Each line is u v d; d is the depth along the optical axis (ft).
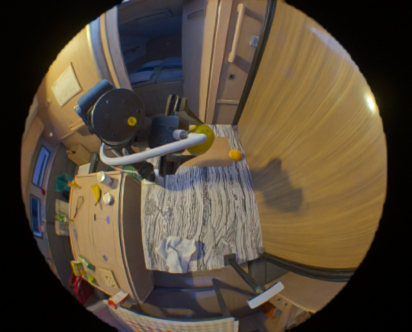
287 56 0.566
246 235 1.541
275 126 1.191
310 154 0.727
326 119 0.474
